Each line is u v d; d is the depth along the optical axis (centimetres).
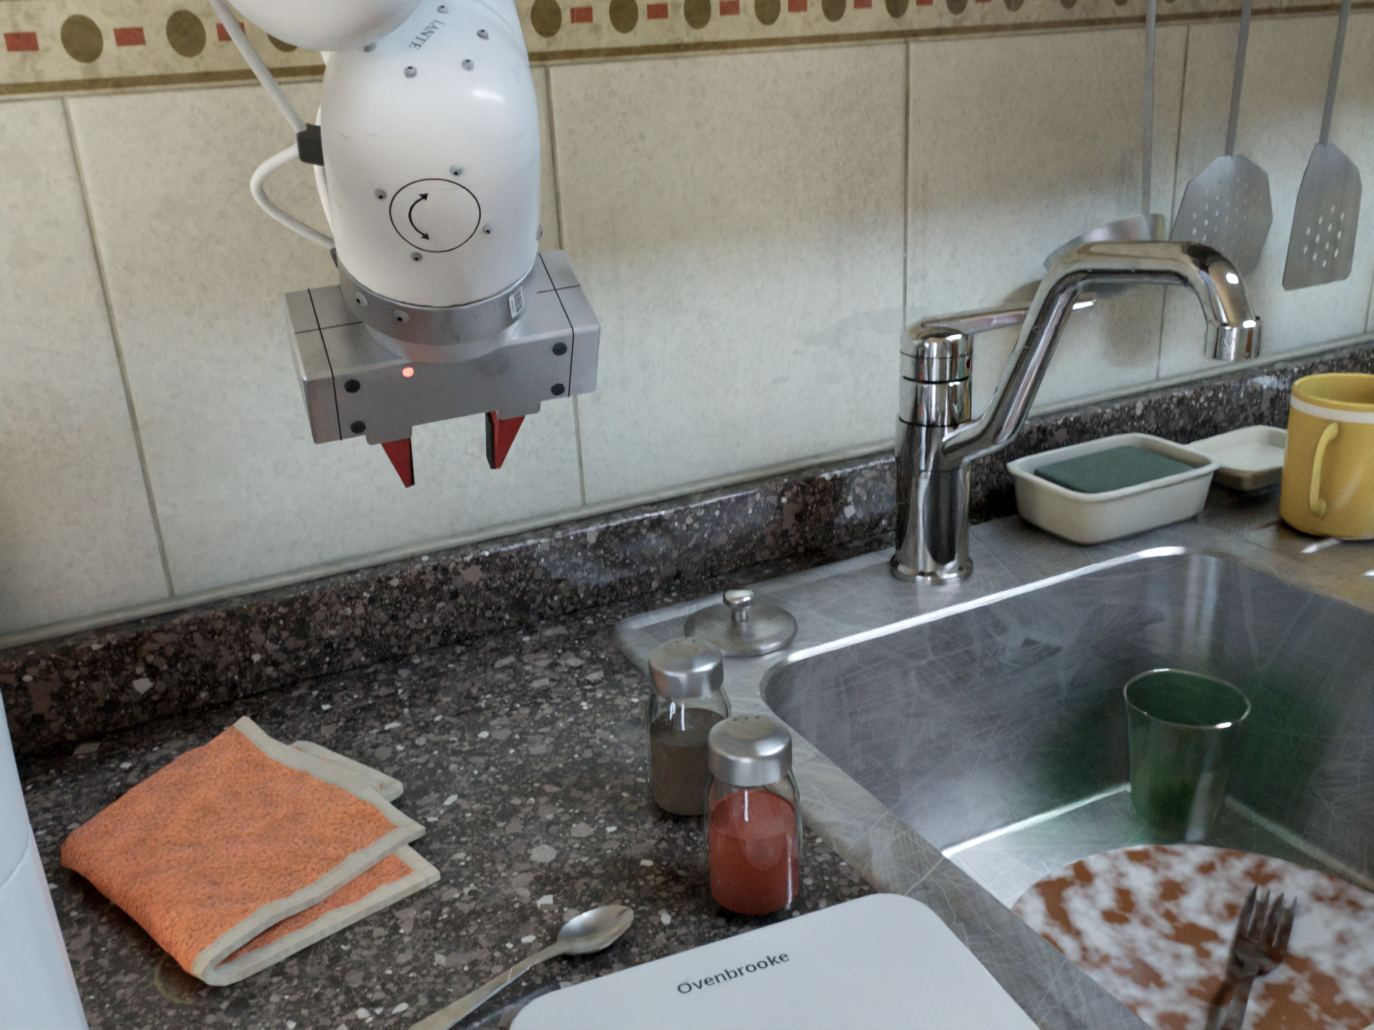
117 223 63.7
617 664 73.2
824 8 78.0
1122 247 61.7
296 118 43.7
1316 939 71.5
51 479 66.0
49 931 26.7
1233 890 75.0
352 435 52.0
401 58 41.3
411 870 55.3
